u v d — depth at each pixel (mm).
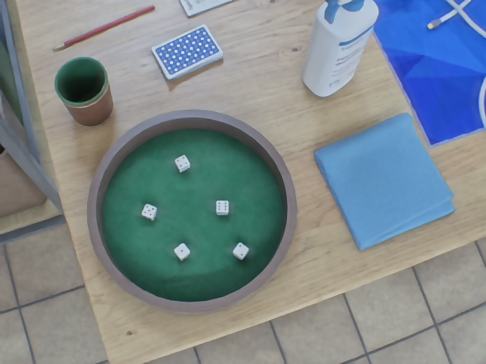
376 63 914
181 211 822
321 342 1497
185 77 897
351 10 715
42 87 887
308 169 855
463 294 1543
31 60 901
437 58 920
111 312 784
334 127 877
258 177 840
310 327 1509
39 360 1461
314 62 822
